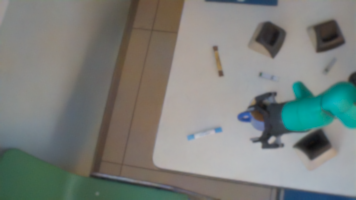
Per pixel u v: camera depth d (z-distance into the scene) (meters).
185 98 1.546
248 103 1.515
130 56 2.441
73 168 1.991
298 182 1.419
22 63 1.474
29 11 1.469
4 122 1.412
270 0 1.575
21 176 1.419
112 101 2.333
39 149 1.664
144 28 2.481
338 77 1.504
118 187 1.641
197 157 1.482
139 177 2.242
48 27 1.611
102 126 2.247
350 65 1.511
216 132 1.492
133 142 2.299
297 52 1.548
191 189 2.195
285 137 1.467
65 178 1.627
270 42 1.548
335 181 1.405
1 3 1.307
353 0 1.581
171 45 2.432
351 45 1.532
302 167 1.431
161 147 1.506
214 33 1.605
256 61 1.556
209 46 1.592
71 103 1.889
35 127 1.615
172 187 1.646
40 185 1.507
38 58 1.573
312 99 1.085
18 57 1.445
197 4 1.647
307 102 1.094
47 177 1.538
